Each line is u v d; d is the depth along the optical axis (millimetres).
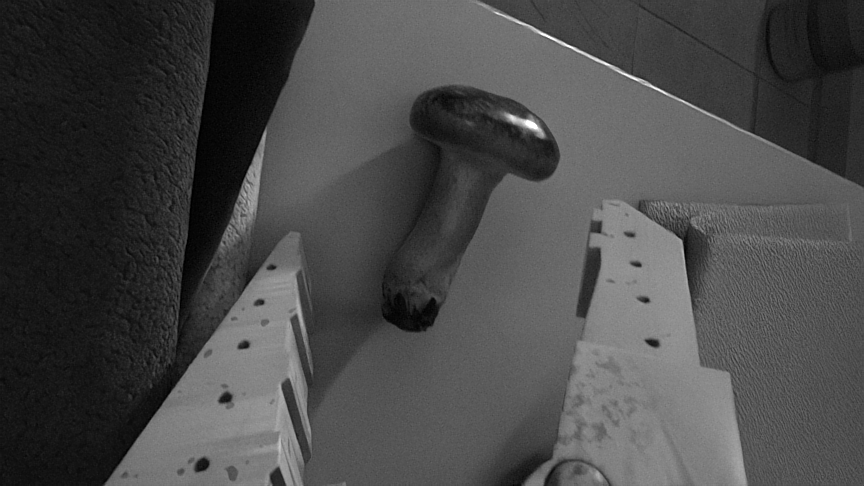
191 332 100
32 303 76
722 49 1613
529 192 159
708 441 55
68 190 78
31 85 78
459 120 112
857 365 247
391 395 135
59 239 78
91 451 75
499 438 153
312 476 124
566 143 167
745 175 221
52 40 79
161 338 82
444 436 143
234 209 104
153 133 83
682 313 84
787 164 239
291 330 88
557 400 165
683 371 62
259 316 88
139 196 81
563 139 166
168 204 84
